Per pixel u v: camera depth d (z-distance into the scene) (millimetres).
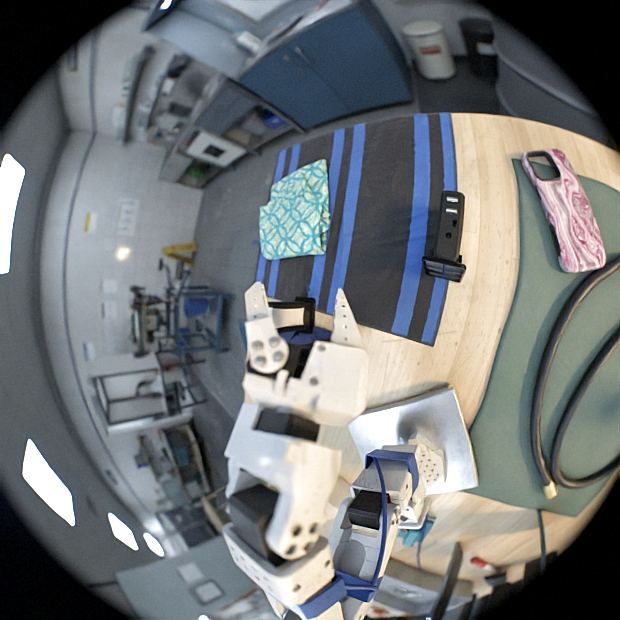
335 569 73
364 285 266
